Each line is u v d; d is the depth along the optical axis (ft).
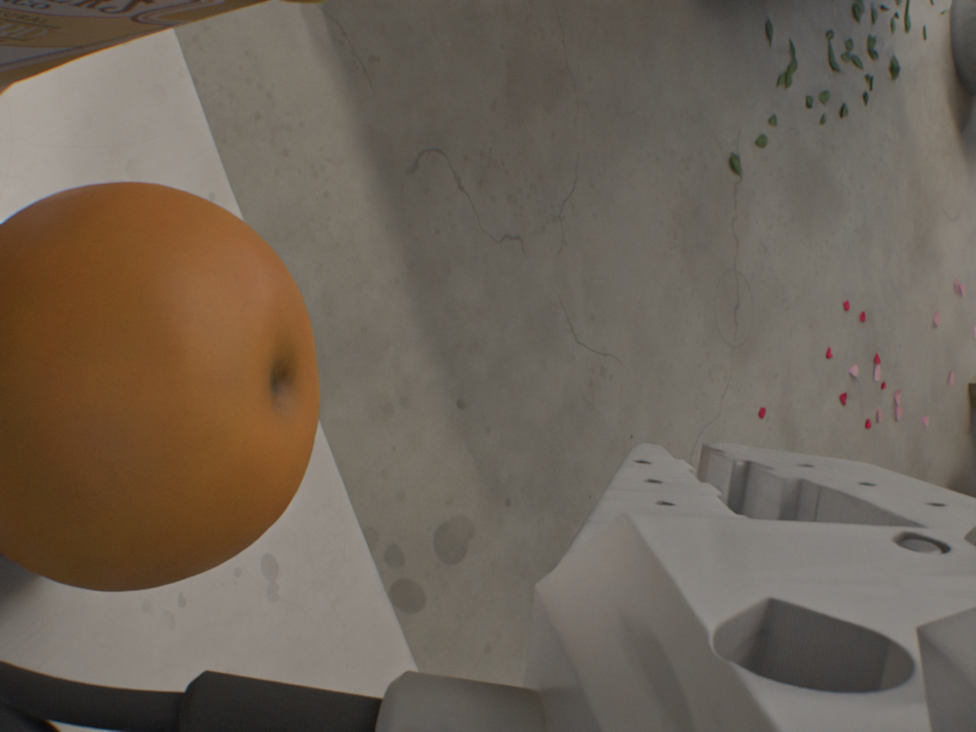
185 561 0.769
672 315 7.062
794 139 8.077
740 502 0.543
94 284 0.705
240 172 4.823
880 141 9.041
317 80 5.096
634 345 6.799
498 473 6.006
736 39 7.531
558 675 0.321
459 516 5.812
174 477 0.723
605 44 6.552
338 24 5.167
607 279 6.608
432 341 5.653
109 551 0.739
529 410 6.164
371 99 5.327
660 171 6.949
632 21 6.728
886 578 0.327
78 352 0.696
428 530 5.664
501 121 5.957
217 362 0.725
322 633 1.092
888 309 9.155
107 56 0.910
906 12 9.383
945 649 0.218
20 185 0.862
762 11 7.762
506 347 6.027
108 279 0.707
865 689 0.297
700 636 0.284
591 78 6.469
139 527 0.731
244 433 0.743
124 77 0.923
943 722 0.226
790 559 0.332
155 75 0.944
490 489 5.967
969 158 10.345
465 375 5.820
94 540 0.730
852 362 8.727
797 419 8.151
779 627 0.307
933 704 0.229
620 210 6.680
